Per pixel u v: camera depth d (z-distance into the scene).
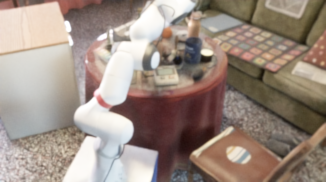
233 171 1.465
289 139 2.128
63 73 2.117
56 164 2.149
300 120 2.168
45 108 2.268
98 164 1.257
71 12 4.350
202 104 1.605
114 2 4.567
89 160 1.446
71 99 2.284
